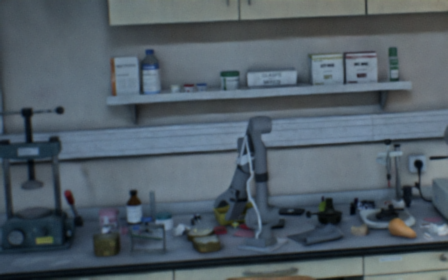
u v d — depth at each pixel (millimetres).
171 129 3878
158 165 3948
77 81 3868
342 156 4044
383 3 3666
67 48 3848
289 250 3411
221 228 3677
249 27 3933
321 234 3553
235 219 3678
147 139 3870
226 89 3791
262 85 3798
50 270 3283
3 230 3490
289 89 3760
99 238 3426
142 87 3904
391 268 3461
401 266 3465
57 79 3857
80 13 3839
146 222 3423
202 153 3966
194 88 3926
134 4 3546
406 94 4049
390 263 3458
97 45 3862
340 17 3977
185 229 3670
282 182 4023
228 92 3731
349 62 3855
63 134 3825
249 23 3931
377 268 3454
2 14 3801
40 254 3469
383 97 3967
